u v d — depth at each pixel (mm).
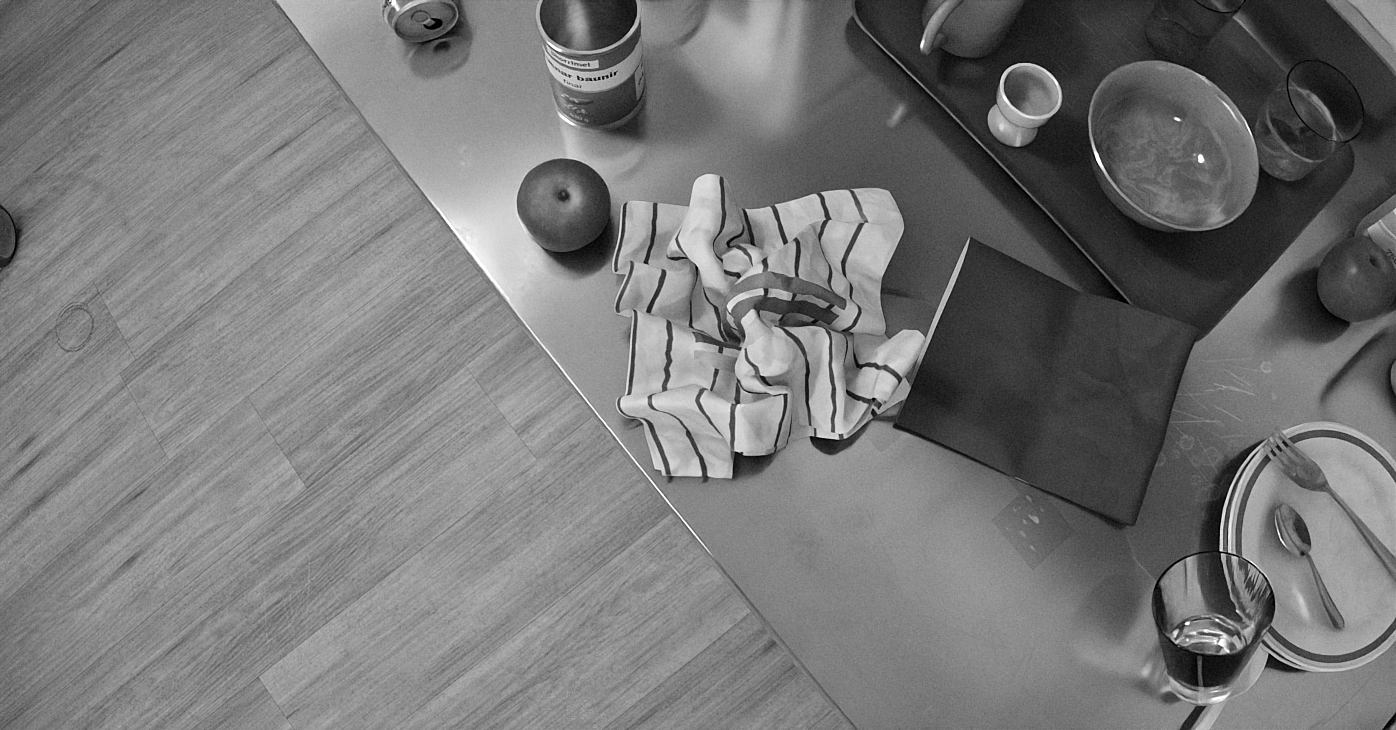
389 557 1580
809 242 731
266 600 1558
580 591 1571
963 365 770
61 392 1640
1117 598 727
